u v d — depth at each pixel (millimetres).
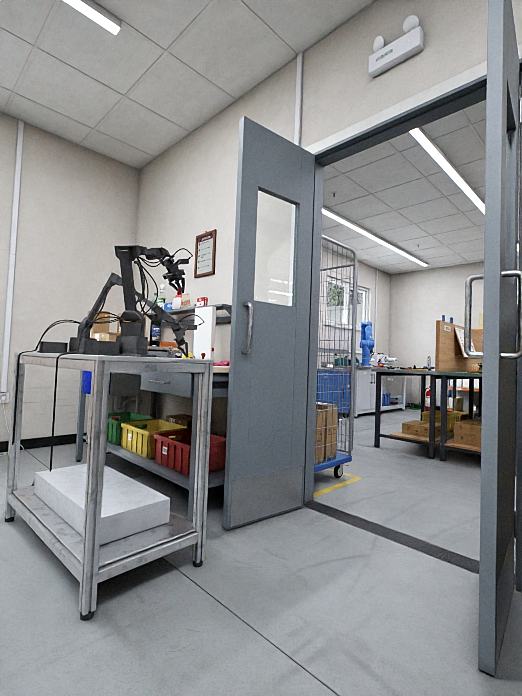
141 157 3661
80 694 910
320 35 2219
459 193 4150
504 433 1147
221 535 1758
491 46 1088
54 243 3332
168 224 3418
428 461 3283
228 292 2746
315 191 2266
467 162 3526
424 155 3437
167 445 2123
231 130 2827
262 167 1950
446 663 1049
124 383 3225
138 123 3127
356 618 1221
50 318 3308
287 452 2050
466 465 3197
